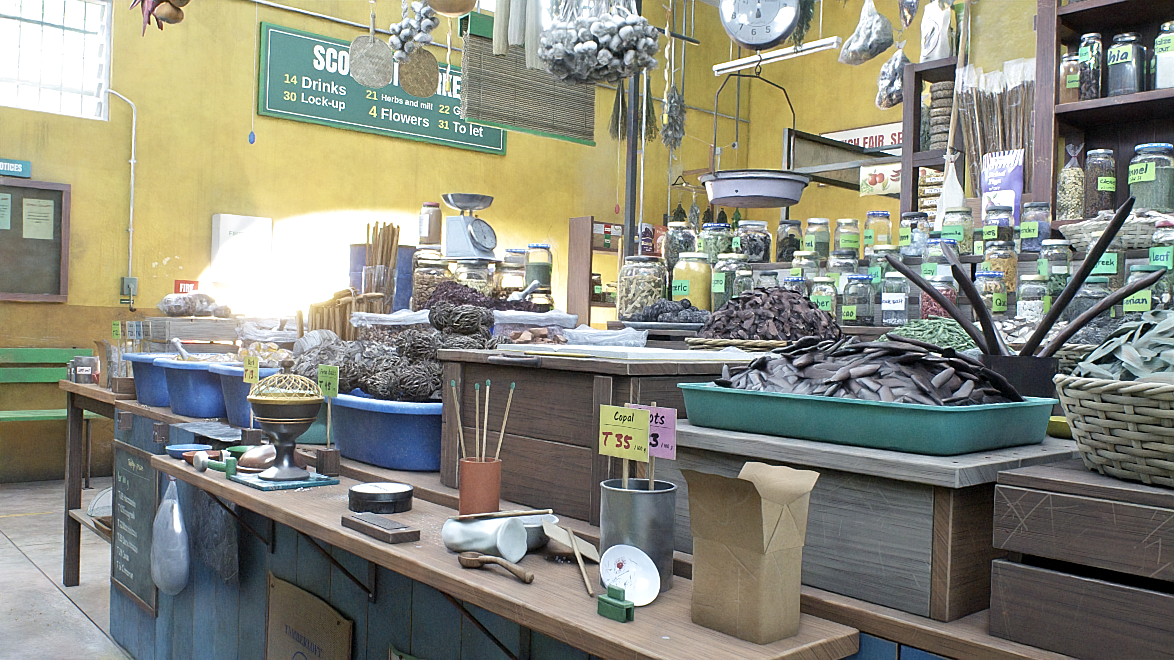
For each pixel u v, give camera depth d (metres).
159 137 6.419
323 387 1.906
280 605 2.094
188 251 6.561
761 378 1.244
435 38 7.785
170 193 6.474
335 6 7.215
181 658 2.614
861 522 1.050
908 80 4.123
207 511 2.462
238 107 6.760
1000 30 3.816
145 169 6.366
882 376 1.131
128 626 2.991
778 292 2.267
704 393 1.264
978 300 1.335
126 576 2.993
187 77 6.527
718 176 2.899
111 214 6.236
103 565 4.050
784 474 1.029
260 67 6.825
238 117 6.762
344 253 7.295
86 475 5.789
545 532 1.244
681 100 5.402
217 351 3.373
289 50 6.960
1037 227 2.357
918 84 4.121
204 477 1.836
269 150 6.914
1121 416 0.866
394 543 1.335
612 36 2.672
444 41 7.840
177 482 2.662
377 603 1.797
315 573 1.997
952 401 1.055
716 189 2.939
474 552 1.241
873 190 5.951
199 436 2.468
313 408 1.784
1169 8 3.219
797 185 2.911
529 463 1.533
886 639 0.994
